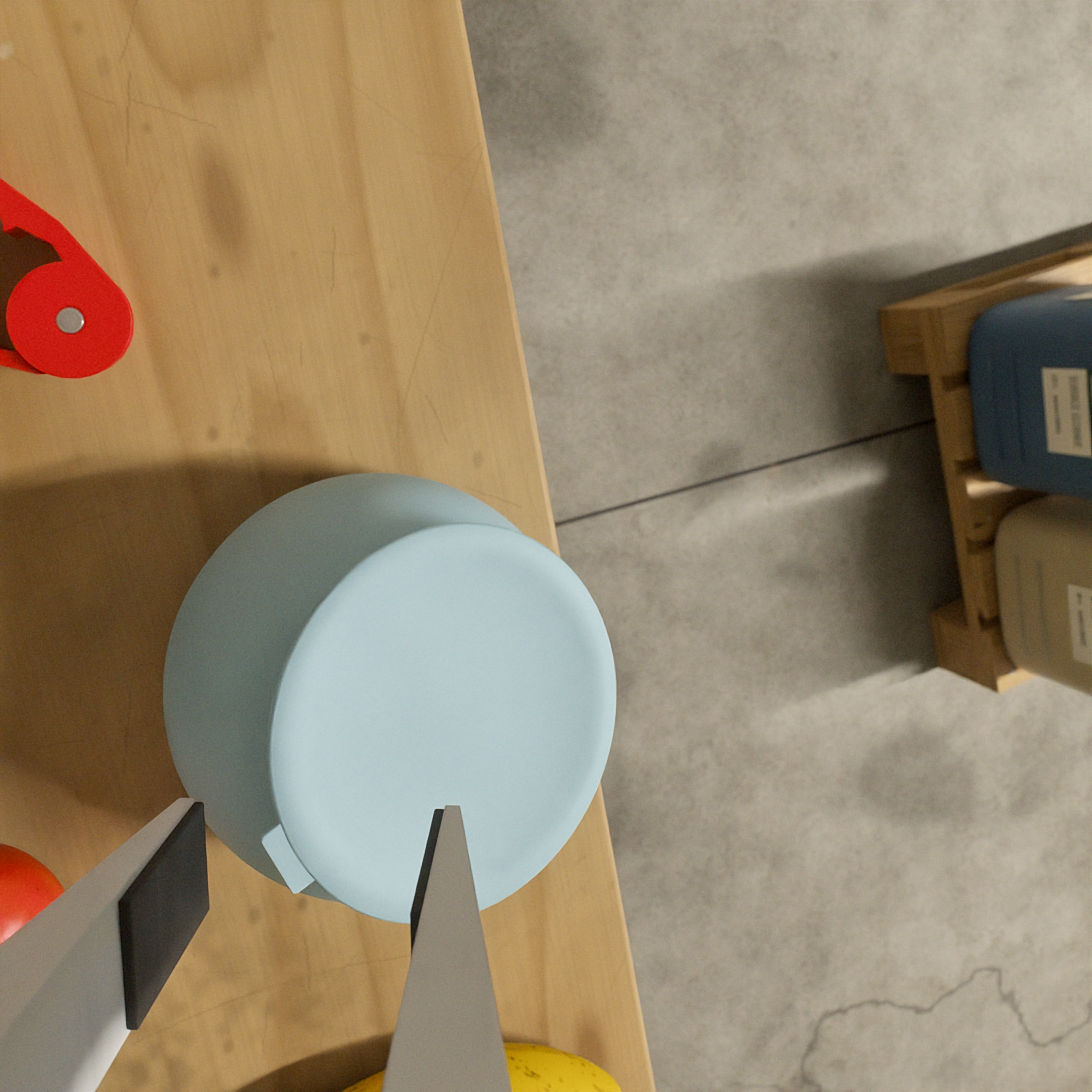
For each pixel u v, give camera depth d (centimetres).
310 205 27.3
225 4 26.0
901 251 138.7
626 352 127.6
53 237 23.5
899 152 136.5
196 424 27.2
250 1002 29.8
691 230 128.2
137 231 26.1
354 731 21.6
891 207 137.2
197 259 26.6
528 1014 32.9
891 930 154.6
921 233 139.3
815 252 134.4
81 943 13.2
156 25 25.6
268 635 21.9
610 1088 31.6
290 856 20.6
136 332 26.4
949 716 152.5
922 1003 158.6
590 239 124.1
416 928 13.9
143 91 25.7
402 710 22.3
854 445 140.5
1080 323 112.8
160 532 27.2
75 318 23.9
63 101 25.1
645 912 139.8
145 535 27.1
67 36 25.0
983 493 133.8
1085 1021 171.1
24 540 26.2
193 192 26.4
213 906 29.1
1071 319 114.1
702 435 132.7
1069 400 115.1
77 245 23.7
